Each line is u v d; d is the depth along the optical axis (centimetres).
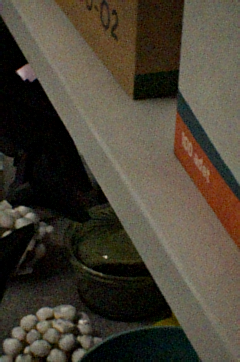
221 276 28.8
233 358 25.8
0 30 70.6
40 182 75.9
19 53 71.7
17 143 77.4
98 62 42.0
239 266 29.2
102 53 41.6
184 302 29.1
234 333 26.5
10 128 76.5
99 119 37.3
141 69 38.0
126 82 39.0
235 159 29.1
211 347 27.3
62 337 85.9
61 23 45.7
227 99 29.1
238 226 29.6
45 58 42.6
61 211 81.3
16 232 66.1
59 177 75.6
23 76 105.0
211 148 31.1
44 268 107.6
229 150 29.5
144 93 38.7
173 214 31.6
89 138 37.2
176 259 29.5
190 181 33.5
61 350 88.8
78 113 38.3
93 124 37.0
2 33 70.6
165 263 30.3
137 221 32.6
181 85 33.2
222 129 29.9
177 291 29.5
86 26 43.3
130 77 38.4
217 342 26.8
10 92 74.9
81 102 38.5
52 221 115.8
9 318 99.9
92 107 38.2
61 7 47.0
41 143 78.5
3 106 75.6
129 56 38.1
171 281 30.0
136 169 34.1
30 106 76.9
